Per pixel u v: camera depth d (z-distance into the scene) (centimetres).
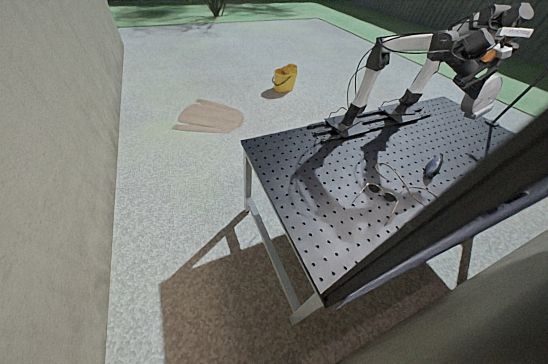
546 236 142.8
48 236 91.1
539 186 103.5
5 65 93.1
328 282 69.2
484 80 76.3
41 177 96.4
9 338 64.9
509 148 19.0
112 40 312.8
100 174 156.0
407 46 85.2
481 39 68.5
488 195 21.3
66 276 95.2
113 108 229.5
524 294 68.4
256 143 115.0
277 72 303.7
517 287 77.9
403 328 105.7
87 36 209.1
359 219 85.9
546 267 82.5
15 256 74.0
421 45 81.3
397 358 72.0
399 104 135.2
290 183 97.5
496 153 19.9
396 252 35.3
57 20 154.3
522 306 60.9
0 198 74.2
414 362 62.3
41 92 113.1
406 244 33.0
